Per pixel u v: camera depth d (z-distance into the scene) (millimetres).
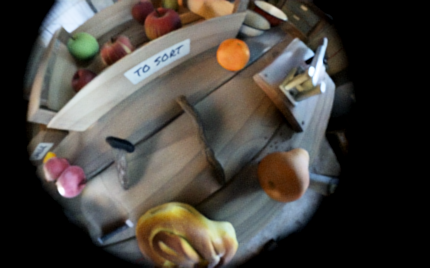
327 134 826
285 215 571
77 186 85
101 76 90
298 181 59
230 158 129
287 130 138
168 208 92
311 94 97
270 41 212
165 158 131
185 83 166
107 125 144
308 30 543
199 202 110
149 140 138
